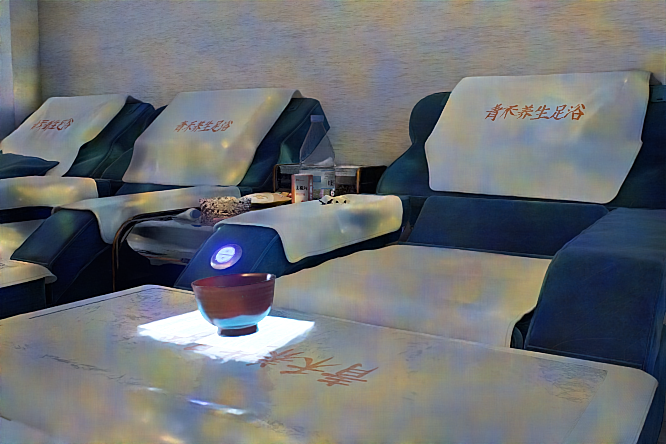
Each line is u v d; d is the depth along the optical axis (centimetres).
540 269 137.3
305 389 75.0
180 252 150.6
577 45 225.2
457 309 106.4
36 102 383.6
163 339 93.8
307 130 238.1
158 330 94.9
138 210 171.3
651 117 177.9
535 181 173.6
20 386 79.2
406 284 123.7
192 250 149.0
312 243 140.2
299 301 116.8
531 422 66.5
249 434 63.8
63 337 94.2
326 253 147.7
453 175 185.9
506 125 183.2
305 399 72.2
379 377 79.1
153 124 263.8
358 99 273.1
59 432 74.9
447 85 251.8
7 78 372.4
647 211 147.0
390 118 266.2
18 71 372.4
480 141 183.8
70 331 97.2
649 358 85.8
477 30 243.2
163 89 332.1
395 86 263.5
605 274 97.5
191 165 239.3
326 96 281.2
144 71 338.0
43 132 293.8
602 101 176.0
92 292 166.1
